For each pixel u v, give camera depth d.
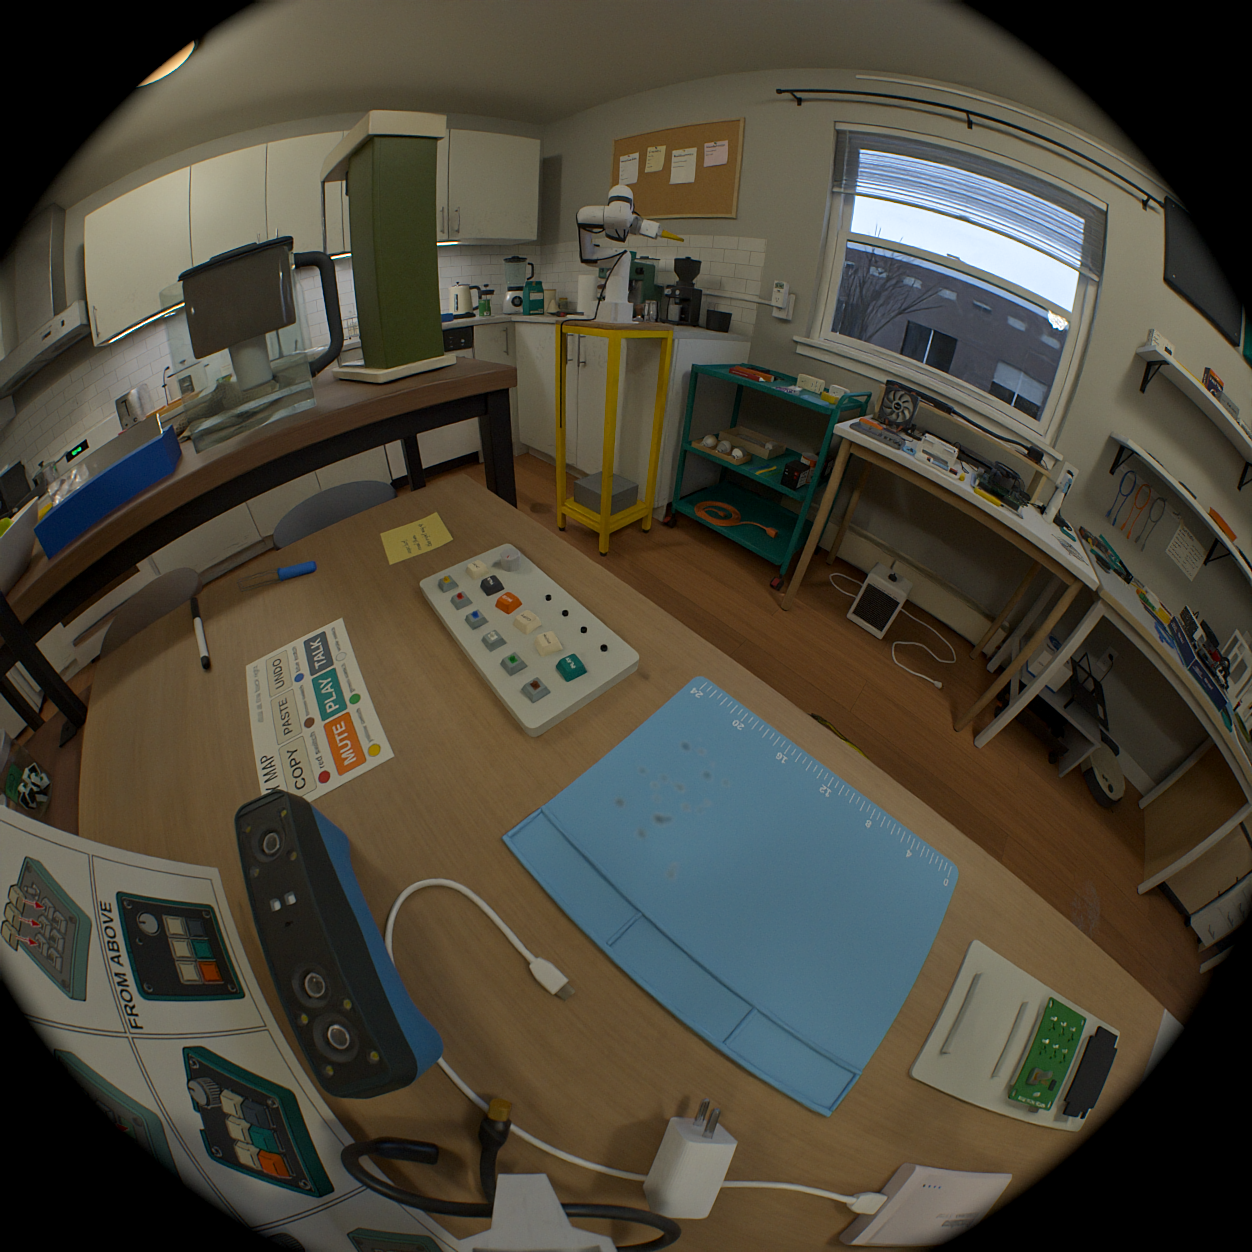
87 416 0.787
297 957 0.103
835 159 0.868
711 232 1.458
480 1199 0.053
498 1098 0.104
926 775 1.029
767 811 0.235
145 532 0.288
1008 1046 0.077
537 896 0.196
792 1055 0.123
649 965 0.168
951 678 1.329
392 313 0.436
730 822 0.230
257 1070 0.064
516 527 0.462
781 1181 0.060
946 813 0.925
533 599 0.355
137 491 0.277
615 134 1.340
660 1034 0.141
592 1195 0.064
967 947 0.148
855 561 1.777
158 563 1.217
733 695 0.305
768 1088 0.111
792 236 1.223
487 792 0.240
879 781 0.249
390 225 0.347
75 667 0.942
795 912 0.186
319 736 0.252
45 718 0.701
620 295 1.175
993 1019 0.100
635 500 1.793
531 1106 0.107
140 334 0.840
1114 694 0.896
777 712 0.295
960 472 0.947
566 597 0.359
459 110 1.129
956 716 1.192
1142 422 0.497
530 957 0.166
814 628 1.504
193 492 0.313
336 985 0.100
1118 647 0.852
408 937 0.168
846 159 0.845
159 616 0.498
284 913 0.115
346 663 0.303
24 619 0.145
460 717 0.278
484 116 1.264
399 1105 0.093
